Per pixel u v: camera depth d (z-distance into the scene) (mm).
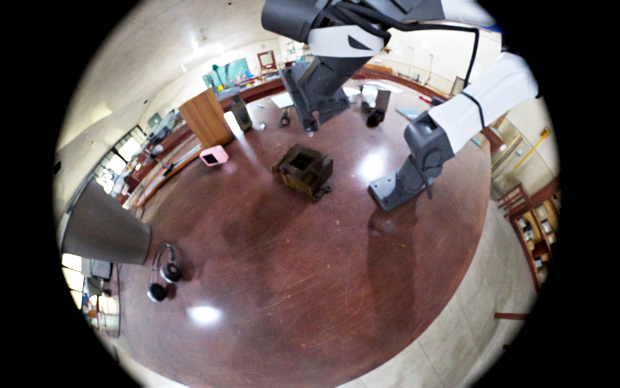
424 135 126
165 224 259
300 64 141
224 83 5348
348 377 61
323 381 62
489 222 637
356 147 317
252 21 1579
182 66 2274
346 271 172
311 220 226
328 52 79
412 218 197
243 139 419
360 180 259
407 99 559
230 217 248
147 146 1911
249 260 197
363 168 275
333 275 171
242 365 78
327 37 62
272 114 508
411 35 818
